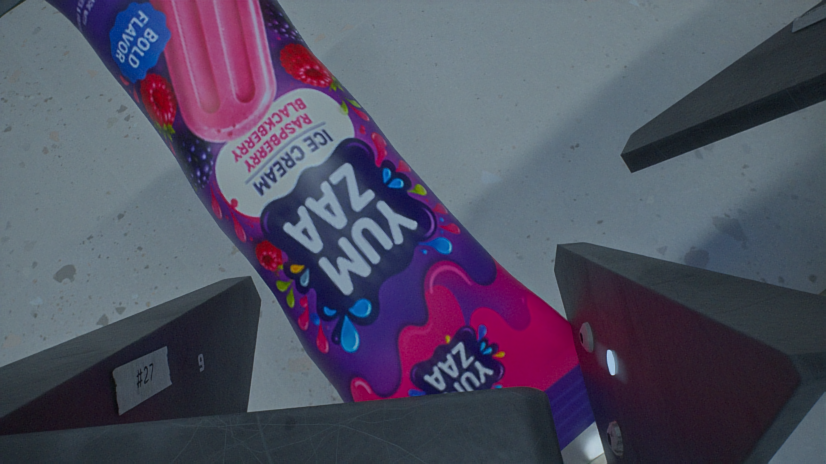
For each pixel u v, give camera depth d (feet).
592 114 0.850
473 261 0.465
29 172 0.991
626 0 0.932
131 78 0.495
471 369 0.448
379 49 0.977
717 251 0.731
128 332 0.323
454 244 0.462
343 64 0.976
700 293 0.274
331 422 0.167
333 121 0.472
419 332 0.443
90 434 0.171
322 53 0.995
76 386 0.247
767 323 0.218
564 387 0.469
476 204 0.818
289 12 1.054
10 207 0.964
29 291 0.884
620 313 0.344
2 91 1.093
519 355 0.458
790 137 0.781
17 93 1.084
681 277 0.314
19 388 0.237
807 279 0.698
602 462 0.601
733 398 0.221
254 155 0.463
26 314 0.867
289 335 0.780
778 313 0.230
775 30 0.859
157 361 0.317
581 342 0.423
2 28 1.176
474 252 0.470
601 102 0.856
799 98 0.348
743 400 0.214
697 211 0.758
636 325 0.319
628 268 0.354
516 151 0.845
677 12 0.904
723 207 0.755
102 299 0.856
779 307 0.238
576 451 0.659
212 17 0.487
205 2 0.490
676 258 0.736
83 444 0.169
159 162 0.952
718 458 0.238
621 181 0.796
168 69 0.478
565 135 0.842
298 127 0.460
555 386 0.469
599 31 0.914
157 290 0.846
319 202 0.448
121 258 0.882
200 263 0.854
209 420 0.170
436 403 0.167
